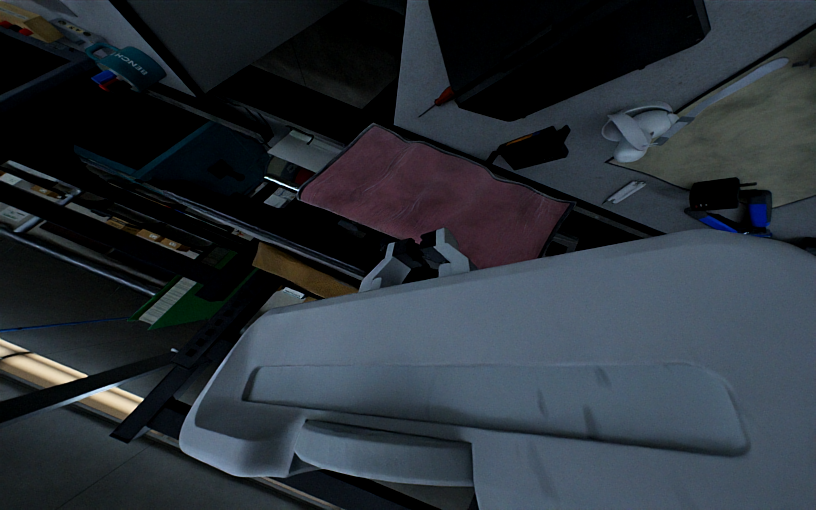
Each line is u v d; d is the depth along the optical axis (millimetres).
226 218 238
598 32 255
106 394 1529
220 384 103
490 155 582
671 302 51
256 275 501
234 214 238
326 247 238
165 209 847
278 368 101
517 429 50
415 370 71
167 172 816
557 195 635
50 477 1069
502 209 295
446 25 344
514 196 303
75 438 1265
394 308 90
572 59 297
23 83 811
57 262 3417
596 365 51
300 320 115
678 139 409
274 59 1457
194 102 763
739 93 326
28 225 3098
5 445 1117
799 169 383
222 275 558
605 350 51
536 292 67
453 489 2051
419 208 278
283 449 69
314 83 1518
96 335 2168
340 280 314
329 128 796
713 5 267
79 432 1302
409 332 79
